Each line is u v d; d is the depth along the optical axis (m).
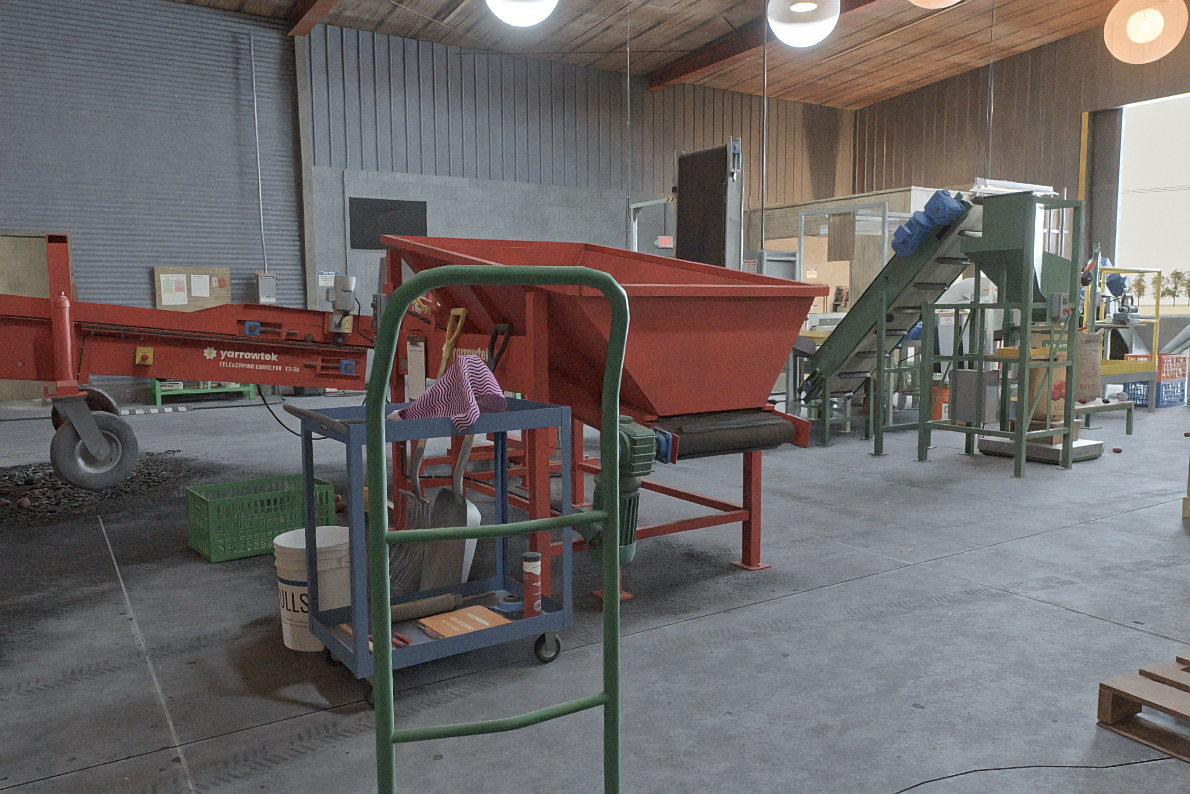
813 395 7.549
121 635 3.186
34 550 4.333
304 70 12.202
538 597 2.899
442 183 13.506
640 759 2.284
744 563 3.981
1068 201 5.990
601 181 15.042
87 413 4.431
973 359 6.283
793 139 17.317
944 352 8.448
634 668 2.861
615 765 1.336
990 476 6.028
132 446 4.615
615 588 1.309
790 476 6.084
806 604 3.463
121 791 2.150
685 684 2.736
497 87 13.880
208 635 3.180
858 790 2.130
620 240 15.327
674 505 5.214
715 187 7.358
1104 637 3.096
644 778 2.191
